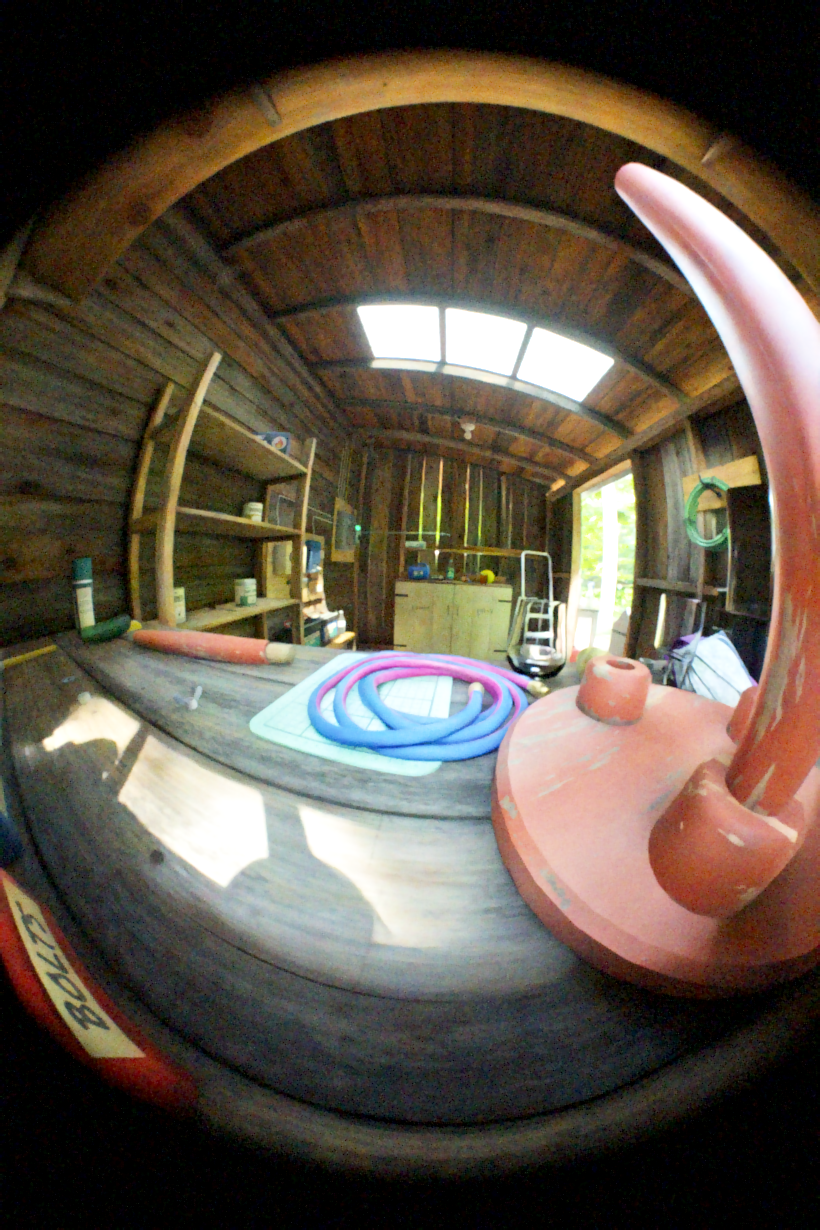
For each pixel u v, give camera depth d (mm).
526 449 2218
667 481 1023
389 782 155
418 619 2810
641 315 347
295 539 1299
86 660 171
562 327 631
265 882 61
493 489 3025
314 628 1755
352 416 2204
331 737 177
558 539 2892
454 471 2925
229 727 177
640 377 679
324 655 398
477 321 804
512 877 76
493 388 1407
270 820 101
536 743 151
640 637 1410
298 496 1256
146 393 305
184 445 423
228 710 202
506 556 3166
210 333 396
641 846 58
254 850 77
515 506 3049
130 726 117
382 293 619
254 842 82
